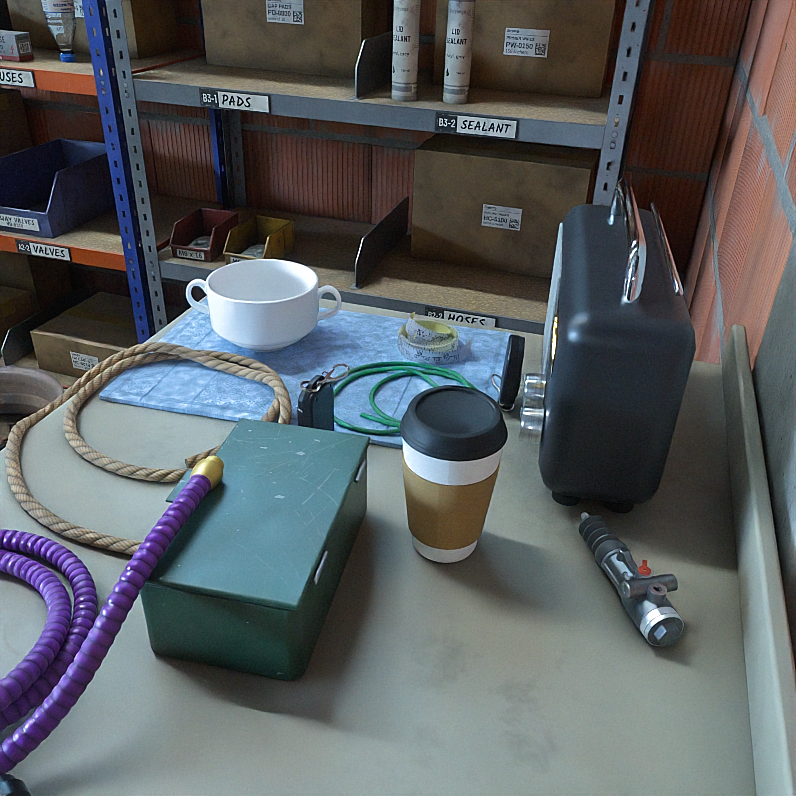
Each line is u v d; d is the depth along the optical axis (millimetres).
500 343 772
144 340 1956
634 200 575
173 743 394
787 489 513
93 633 378
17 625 456
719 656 452
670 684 434
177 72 1705
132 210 1784
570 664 444
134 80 1614
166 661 437
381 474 590
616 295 509
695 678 439
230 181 2202
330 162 2080
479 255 1836
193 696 418
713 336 1181
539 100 1564
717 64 1697
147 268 1841
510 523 547
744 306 956
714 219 1525
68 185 1942
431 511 479
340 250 1920
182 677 428
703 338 1304
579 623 470
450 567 507
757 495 510
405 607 477
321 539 434
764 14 1354
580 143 1404
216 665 432
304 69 1742
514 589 492
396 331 788
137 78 1628
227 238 1799
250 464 492
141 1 1806
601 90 1602
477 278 1796
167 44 1926
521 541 531
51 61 1769
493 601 483
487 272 1828
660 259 570
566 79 1602
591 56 1567
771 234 874
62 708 368
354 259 1872
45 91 2242
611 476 528
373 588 489
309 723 406
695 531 546
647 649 455
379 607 476
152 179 2277
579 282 532
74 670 372
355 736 401
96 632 378
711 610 483
